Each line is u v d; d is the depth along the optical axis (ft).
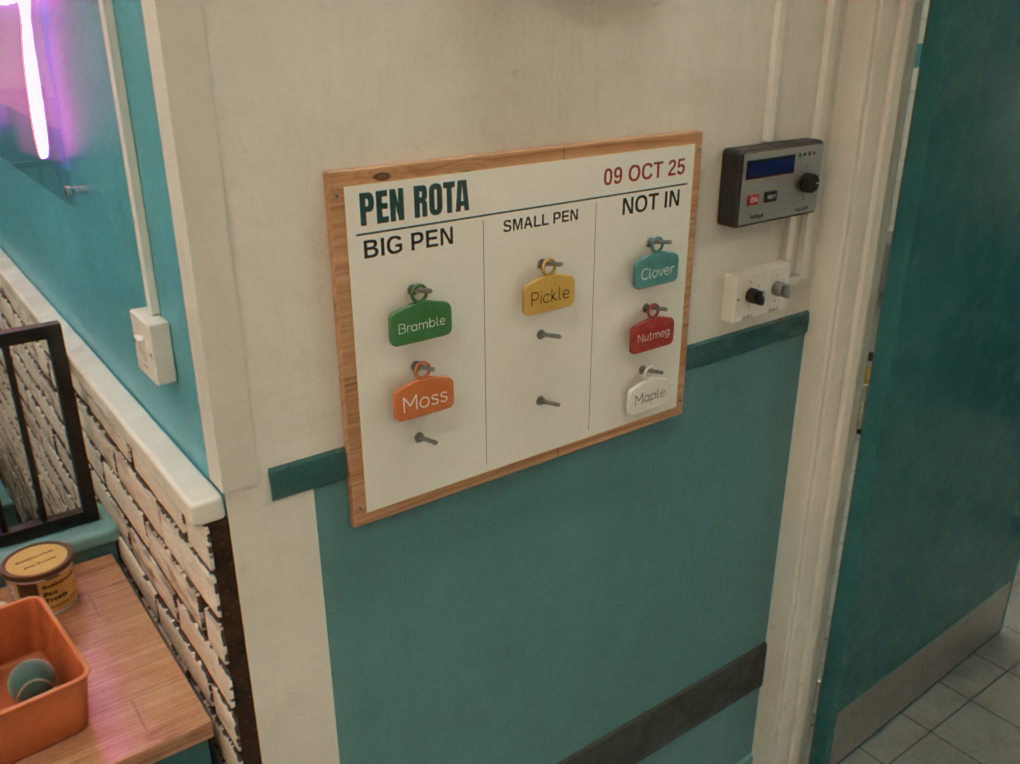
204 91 3.298
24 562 5.128
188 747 4.363
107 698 4.535
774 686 6.995
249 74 3.384
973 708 8.226
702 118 4.847
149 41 3.259
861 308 5.882
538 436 4.777
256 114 3.444
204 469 4.038
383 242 3.876
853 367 6.044
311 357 3.900
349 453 4.115
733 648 6.713
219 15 3.258
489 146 4.106
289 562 4.156
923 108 5.511
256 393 3.799
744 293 5.355
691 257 5.064
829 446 6.248
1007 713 8.167
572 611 5.472
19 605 4.733
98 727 4.353
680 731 6.592
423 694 4.935
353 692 4.630
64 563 5.109
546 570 5.219
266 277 3.668
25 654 4.795
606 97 4.418
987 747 7.795
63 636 4.472
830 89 5.332
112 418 4.710
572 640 5.557
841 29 5.294
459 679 5.067
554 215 4.384
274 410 3.873
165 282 3.855
